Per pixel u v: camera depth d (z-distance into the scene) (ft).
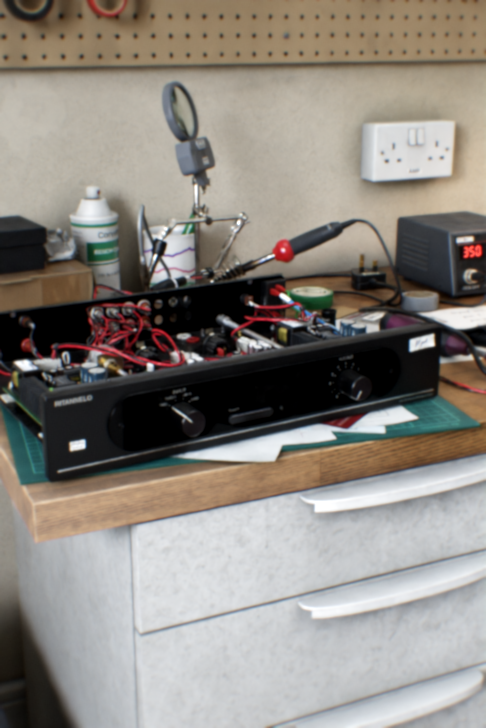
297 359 3.202
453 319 4.548
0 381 3.525
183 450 3.080
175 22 4.623
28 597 4.759
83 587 3.692
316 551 3.290
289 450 3.150
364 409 3.399
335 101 5.152
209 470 3.018
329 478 3.203
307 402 3.256
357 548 3.358
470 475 3.352
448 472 3.363
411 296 4.761
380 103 5.262
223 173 5.012
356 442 3.215
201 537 3.091
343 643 3.452
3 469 3.163
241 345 3.728
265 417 3.189
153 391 2.959
